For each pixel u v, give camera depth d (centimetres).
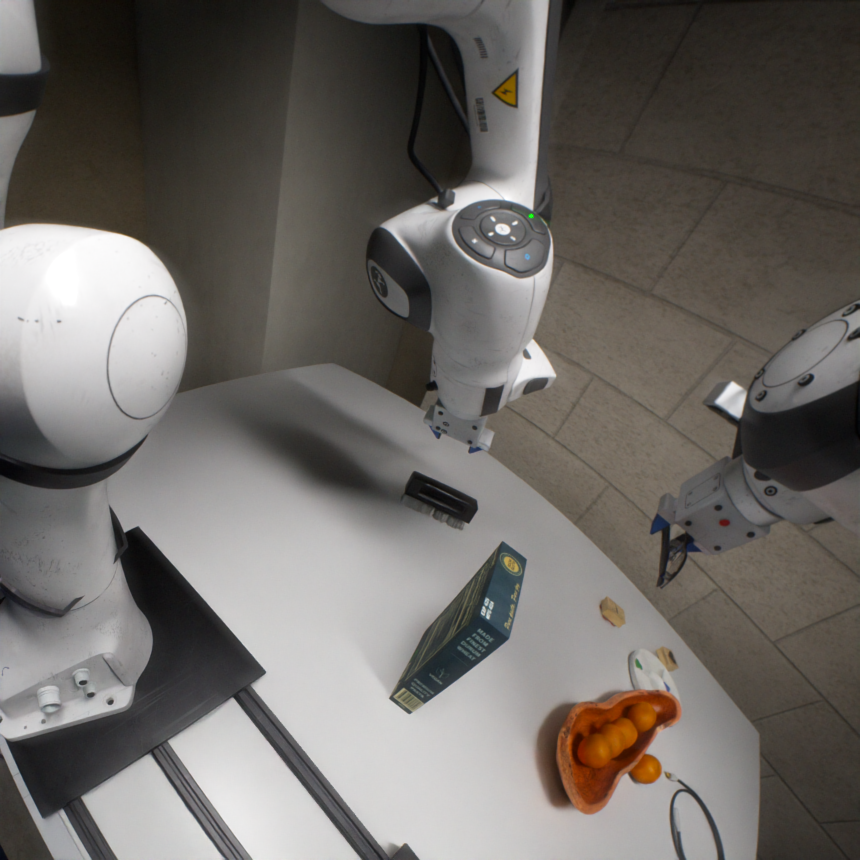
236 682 41.4
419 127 47.5
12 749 37.4
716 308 23.0
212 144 54.9
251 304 90.5
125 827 36.2
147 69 44.8
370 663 45.5
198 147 57.7
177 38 35.3
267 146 48.1
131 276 8.7
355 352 121.6
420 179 62.3
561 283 41.8
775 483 9.4
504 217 11.2
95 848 33.6
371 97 39.0
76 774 36.4
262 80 35.9
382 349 127.8
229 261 83.6
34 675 33.1
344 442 71.6
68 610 27.5
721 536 15.0
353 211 67.2
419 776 38.2
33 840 113.8
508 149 10.1
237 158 54.7
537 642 47.1
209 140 54.3
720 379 27.8
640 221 24.3
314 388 86.4
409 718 41.7
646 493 50.9
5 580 24.9
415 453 71.7
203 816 35.0
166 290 10.0
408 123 46.1
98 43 37.4
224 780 38.7
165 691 40.9
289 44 27.9
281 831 36.0
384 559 54.4
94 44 37.3
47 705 35.8
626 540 60.4
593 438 56.4
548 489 74.6
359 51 30.0
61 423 11.1
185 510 59.0
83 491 19.1
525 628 48.4
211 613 45.9
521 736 39.8
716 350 26.2
